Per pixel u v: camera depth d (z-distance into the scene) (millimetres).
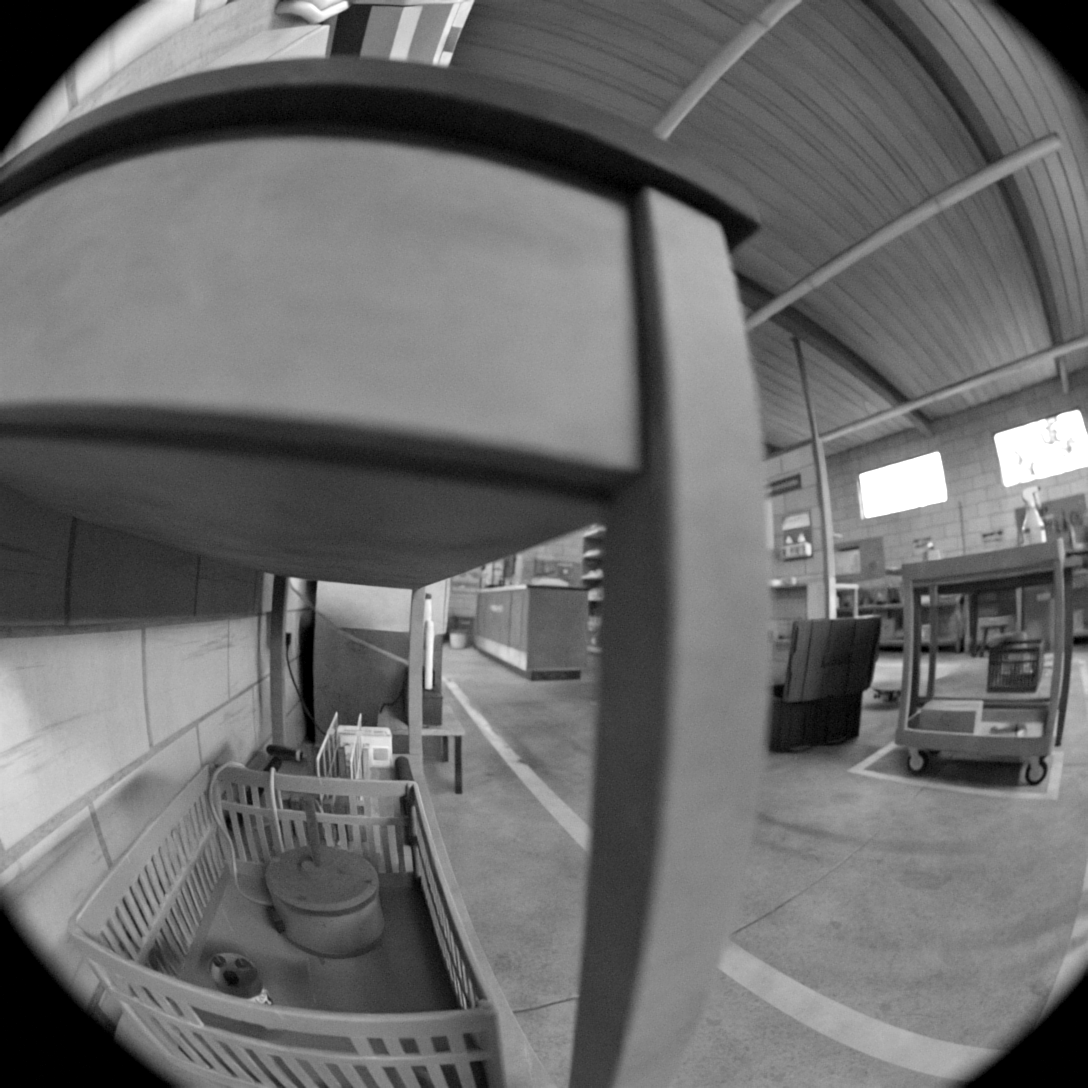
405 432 90
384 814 477
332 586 1553
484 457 106
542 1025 327
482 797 1257
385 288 91
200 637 588
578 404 108
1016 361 2382
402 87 80
